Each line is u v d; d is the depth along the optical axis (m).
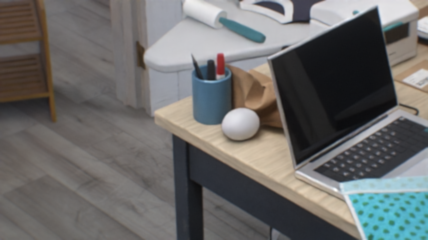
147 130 4.108
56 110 4.238
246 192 2.305
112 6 4.128
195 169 2.414
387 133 2.277
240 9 2.846
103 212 3.655
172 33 2.726
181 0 4.032
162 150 3.987
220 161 2.336
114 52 4.223
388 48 2.527
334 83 2.220
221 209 3.668
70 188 3.777
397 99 2.359
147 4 3.953
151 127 4.127
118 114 4.211
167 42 2.683
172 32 2.731
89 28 4.860
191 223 2.500
